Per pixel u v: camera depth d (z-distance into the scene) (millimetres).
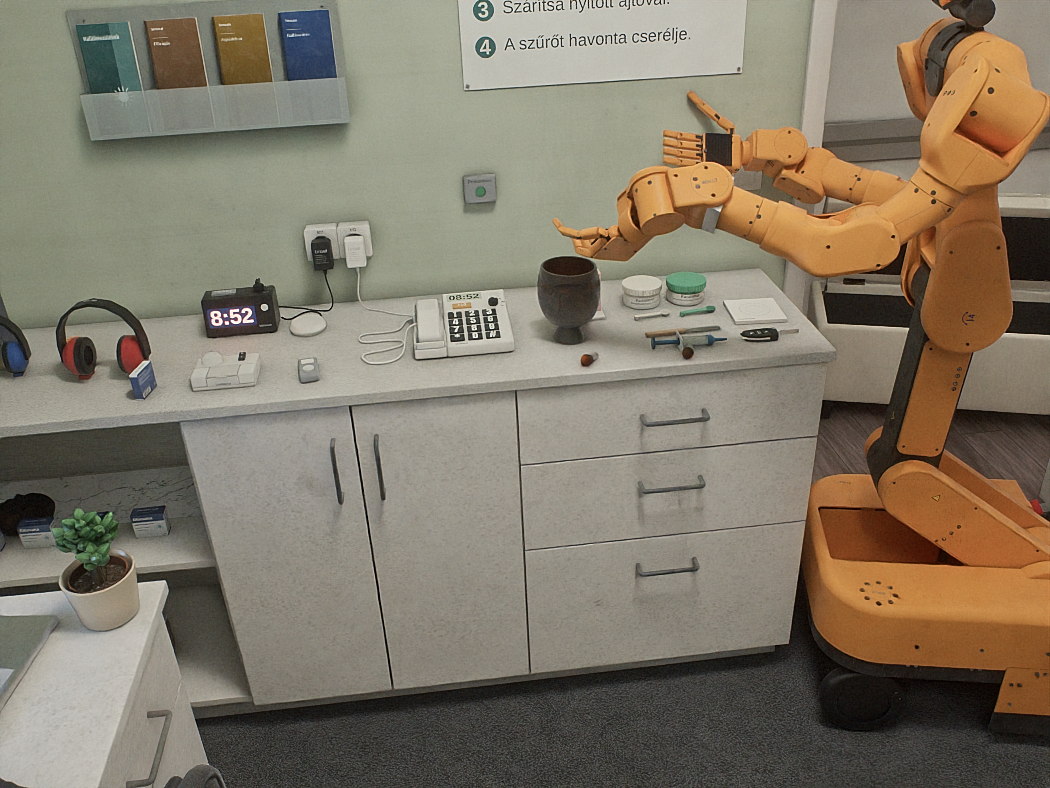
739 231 1572
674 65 1956
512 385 1771
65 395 1784
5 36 1784
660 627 2136
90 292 2050
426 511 1902
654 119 2010
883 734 2079
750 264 2204
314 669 2076
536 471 1885
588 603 2074
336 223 2040
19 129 1869
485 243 2102
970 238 1645
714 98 2003
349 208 2027
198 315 2095
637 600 2087
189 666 2203
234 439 1769
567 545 1995
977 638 1896
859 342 3087
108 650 1381
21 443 2198
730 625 2159
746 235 1573
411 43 1878
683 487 1902
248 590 1947
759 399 1864
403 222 2057
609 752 2068
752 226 1555
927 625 1897
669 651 2177
